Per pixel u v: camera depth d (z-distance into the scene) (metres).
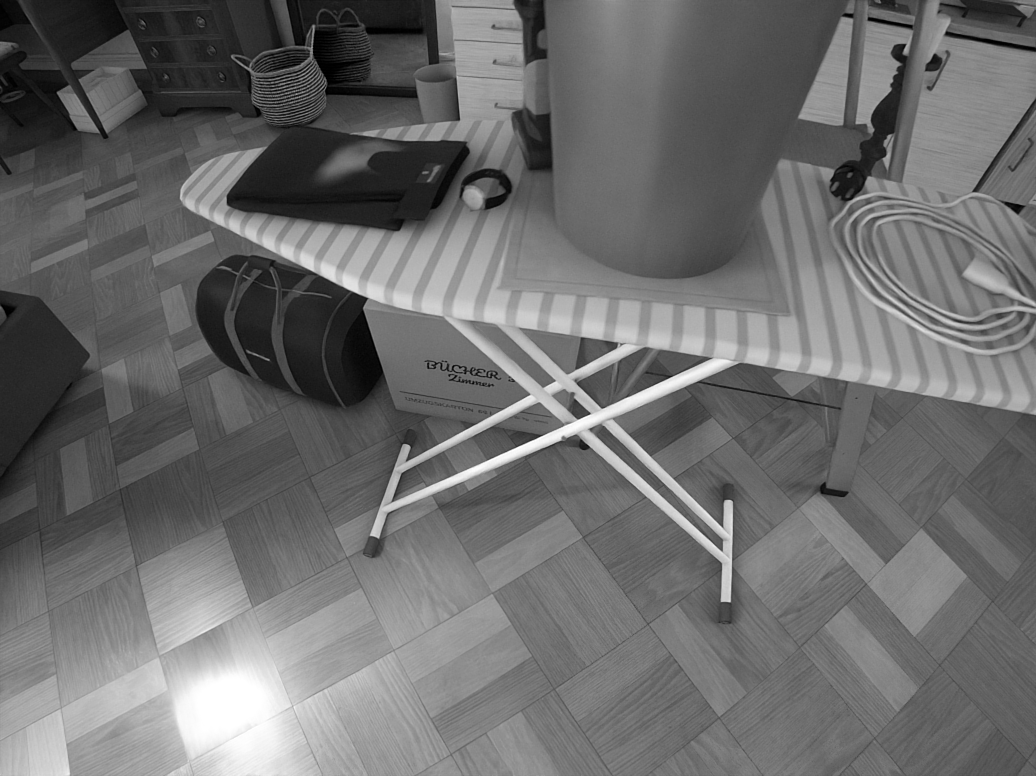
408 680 1.115
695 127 0.386
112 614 1.166
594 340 1.670
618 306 0.508
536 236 0.564
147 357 1.638
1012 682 1.066
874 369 0.468
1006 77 1.590
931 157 1.881
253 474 1.401
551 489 1.384
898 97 0.704
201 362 1.624
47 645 1.114
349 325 1.329
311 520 1.329
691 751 1.026
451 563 1.272
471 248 0.555
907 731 1.022
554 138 0.492
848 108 0.943
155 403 1.532
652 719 1.067
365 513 1.343
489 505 1.359
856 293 0.524
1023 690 1.055
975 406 1.526
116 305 1.782
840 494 1.348
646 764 1.014
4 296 1.351
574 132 0.446
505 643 1.165
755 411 1.520
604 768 1.012
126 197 2.186
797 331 0.492
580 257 0.545
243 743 1.022
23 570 1.218
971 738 1.005
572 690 1.105
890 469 1.404
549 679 1.119
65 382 1.483
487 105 2.178
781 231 0.579
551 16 0.393
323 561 1.268
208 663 1.115
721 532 1.251
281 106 2.313
